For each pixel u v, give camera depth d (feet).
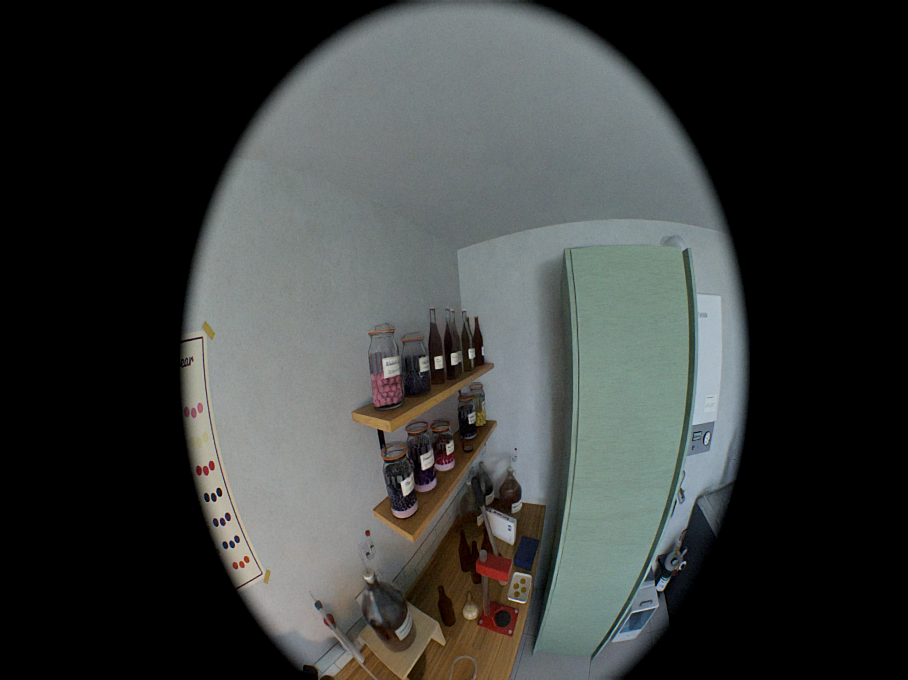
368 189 1.955
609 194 2.123
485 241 4.143
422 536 2.976
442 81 0.899
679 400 1.288
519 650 2.830
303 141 0.899
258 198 0.829
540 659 2.441
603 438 1.807
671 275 1.212
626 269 1.496
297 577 1.023
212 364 0.614
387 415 1.804
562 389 3.761
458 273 4.538
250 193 0.731
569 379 2.433
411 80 0.838
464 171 2.037
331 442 1.733
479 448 3.513
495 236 3.949
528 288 3.854
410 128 1.304
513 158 1.827
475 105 1.155
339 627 1.111
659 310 1.353
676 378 1.300
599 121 1.037
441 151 1.676
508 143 1.605
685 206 1.431
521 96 1.032
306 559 1.187
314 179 1.365
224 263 0.645
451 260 4.241
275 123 0.540
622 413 1.679
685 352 1.211
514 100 1.083
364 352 2.212
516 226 3.535
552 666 2.158
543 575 4.348
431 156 1.723
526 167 1.961
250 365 0.974
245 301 0.900
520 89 0.965
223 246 0.602
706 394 1.517
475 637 1.798
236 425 0.809
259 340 1.057
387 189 2.076
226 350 0.747
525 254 3.781
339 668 0.916
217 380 0.659
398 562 2.386
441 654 1.565
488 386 4.542
